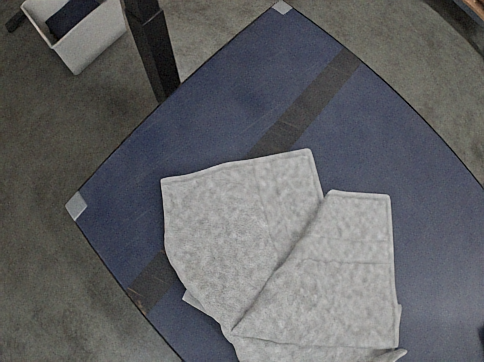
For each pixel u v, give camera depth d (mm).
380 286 364
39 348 768
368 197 401
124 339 794
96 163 957
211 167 407
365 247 380
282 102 449
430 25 1189
